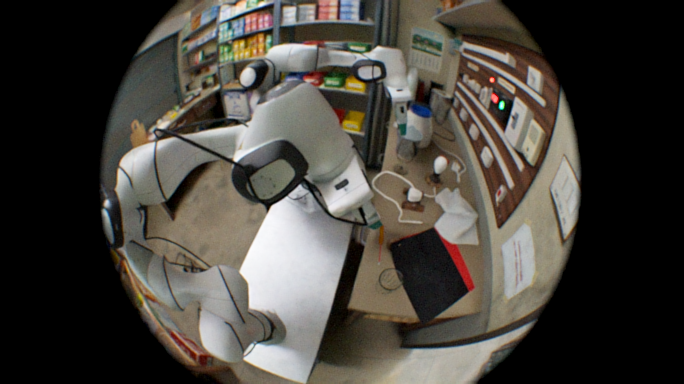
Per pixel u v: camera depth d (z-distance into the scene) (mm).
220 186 1861
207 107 1675
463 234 604
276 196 259
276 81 665
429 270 519
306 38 1434
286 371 361
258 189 247
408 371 684
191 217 1529
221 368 452
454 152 986
